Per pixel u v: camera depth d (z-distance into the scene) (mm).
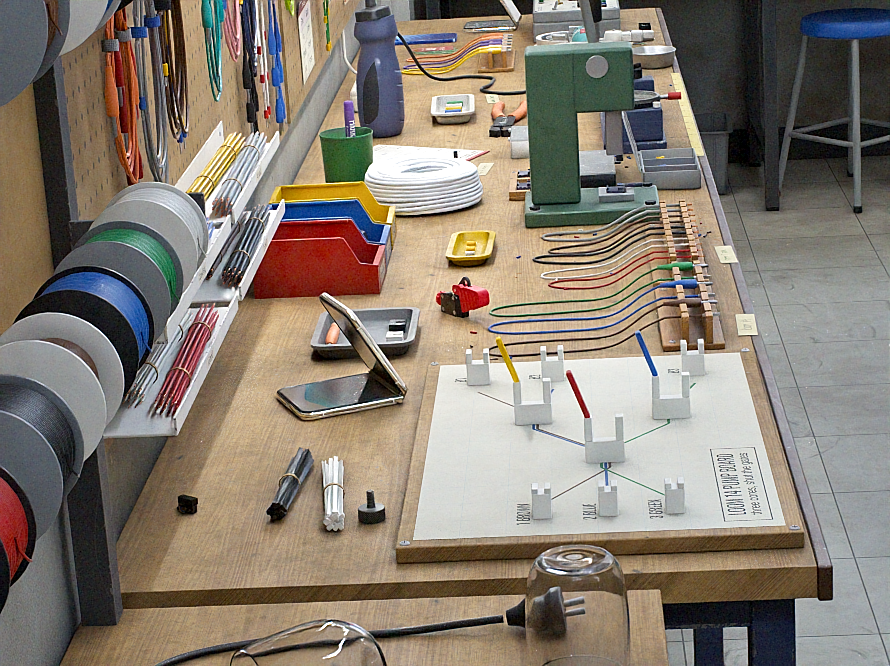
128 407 2035
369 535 2041
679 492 1998
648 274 2838
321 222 2900
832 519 4233
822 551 1942
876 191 6714
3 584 1081
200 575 1974
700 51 7098
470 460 2169
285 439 2311
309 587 1938
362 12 3703
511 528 1993
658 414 2251
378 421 2348
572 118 3094
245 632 1851
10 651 1687
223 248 2534
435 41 4661
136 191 1689
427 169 3296
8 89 1186
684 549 1956
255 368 2553
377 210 3119
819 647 3698
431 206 3194
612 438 2141
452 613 1863
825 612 3830
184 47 2261
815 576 1915
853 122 6451
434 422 2284
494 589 1931
